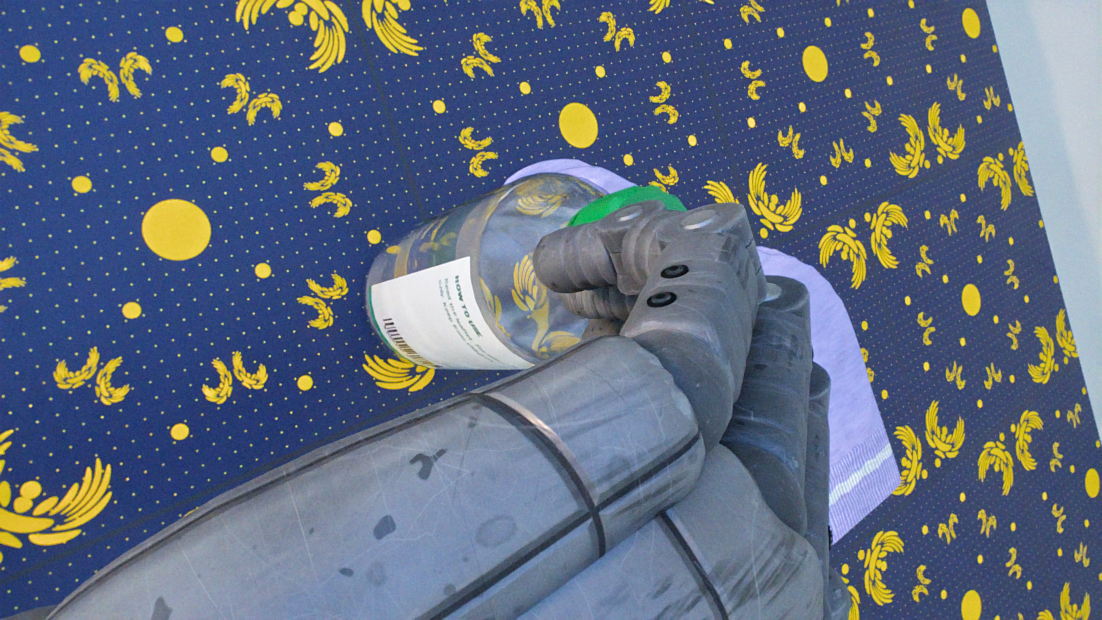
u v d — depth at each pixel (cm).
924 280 49.5
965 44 54.3
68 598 6.5
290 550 6.4
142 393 25.9
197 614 6.1
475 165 33.2
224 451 27.1
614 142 37.2
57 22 25.5
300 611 6.2
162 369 26.3
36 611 6.9
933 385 49.1
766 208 42.4
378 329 28.9
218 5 28.2
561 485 7.0
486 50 33.9
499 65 34.2
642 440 7.4
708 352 8.3
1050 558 54.7
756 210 42.0
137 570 6.4
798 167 44.0
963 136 53.2
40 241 24.7
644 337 8.6
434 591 6.5
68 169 25.3
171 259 26.7
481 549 6.7
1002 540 51.7
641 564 7.6
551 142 35.3
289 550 6.4
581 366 7.7
